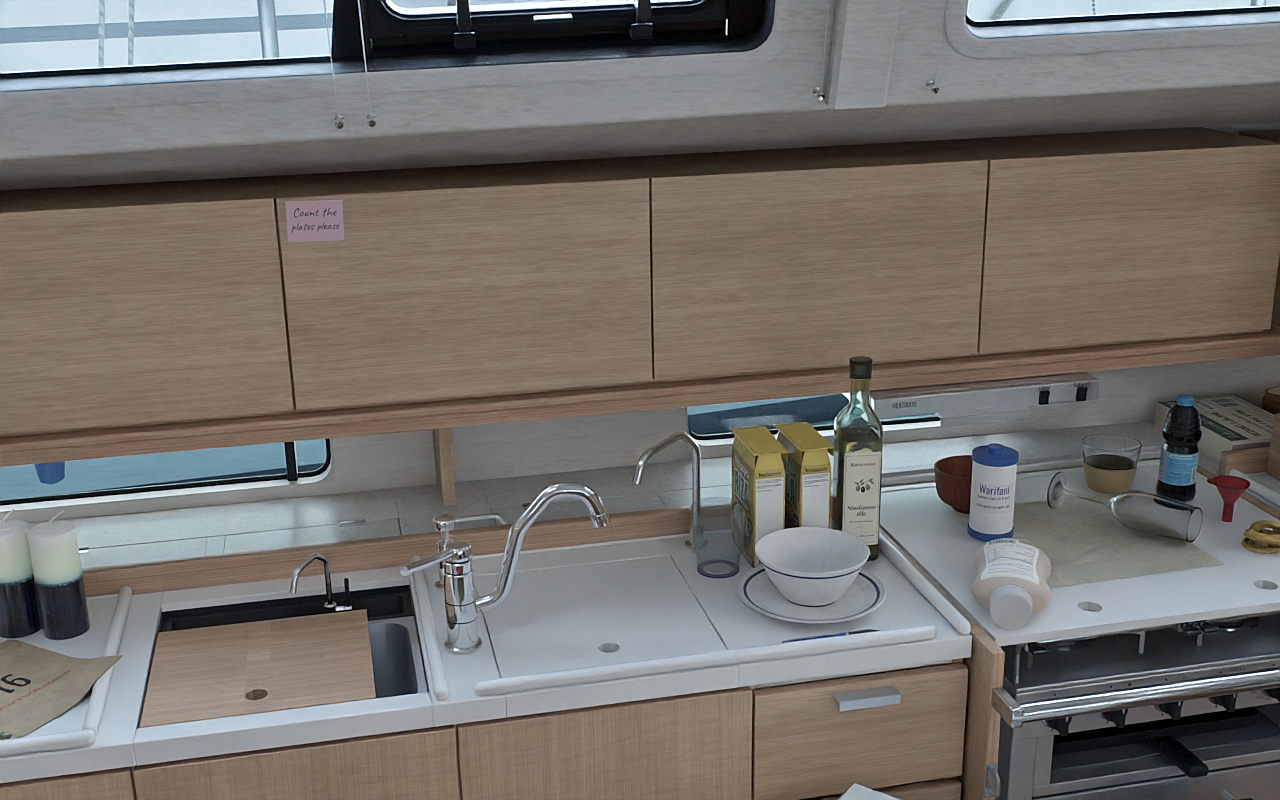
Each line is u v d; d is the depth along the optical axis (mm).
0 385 1934
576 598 1925
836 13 1799
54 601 1816
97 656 1790
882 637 1773
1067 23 1891
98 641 1828
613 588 1952
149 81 1723
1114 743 1971
